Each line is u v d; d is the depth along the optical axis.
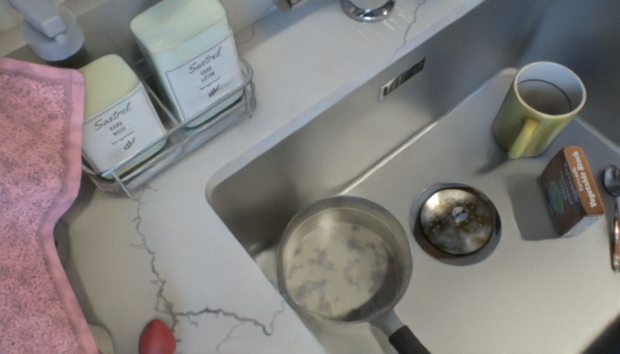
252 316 0.368
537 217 0.632
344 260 0.605
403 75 0.530
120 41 0.406
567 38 0.640
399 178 0.658
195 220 0.402
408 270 0.533
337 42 0.482
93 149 0.370
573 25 0.623
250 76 0.409
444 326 0.574
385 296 0.585
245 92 0.413
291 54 0.476
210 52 0.377
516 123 0.621
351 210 0.590
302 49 0.479
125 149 0.392
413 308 0.583
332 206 0.579
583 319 0.575
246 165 0.455
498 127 0.662
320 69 0.468
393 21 0.493
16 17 0.359
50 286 0.307
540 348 0.562
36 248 0.306
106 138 0.370
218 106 0.430
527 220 0.630
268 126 0.441
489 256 0.610
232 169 0.438
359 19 0.491
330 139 0.529
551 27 0.650
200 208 0.407
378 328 0.574
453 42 0.561
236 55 0.404
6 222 0.286
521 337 0.567
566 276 0.598
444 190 0.643
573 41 0.636
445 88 0.642
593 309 0.580
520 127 0.621
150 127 0.394
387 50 0.477
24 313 0.288
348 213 0.598
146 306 0.372
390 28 0.489
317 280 0.594
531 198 0.643
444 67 0.593
